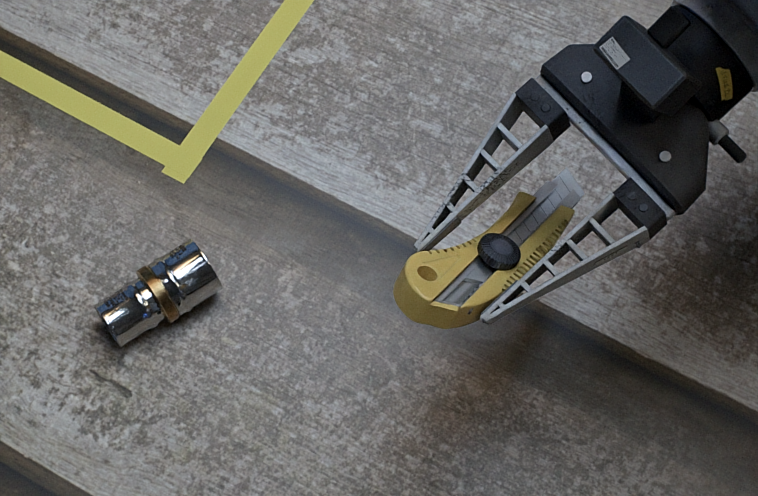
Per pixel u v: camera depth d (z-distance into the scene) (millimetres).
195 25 1128
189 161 1086
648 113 875
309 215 1073
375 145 1094
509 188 1083
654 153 877
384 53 1122
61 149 1088
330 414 1019
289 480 1002
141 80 1110
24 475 999
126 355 1032
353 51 1122
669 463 1011
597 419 1021
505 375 1032
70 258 1057
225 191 1078
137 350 1033
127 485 998
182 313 1027
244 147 1091
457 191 905
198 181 1081
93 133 1093
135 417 1016
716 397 1028
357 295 1051
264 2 1136
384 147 1093
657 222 878
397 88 1111
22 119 1097
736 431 1019
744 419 1023
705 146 878
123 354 1032
